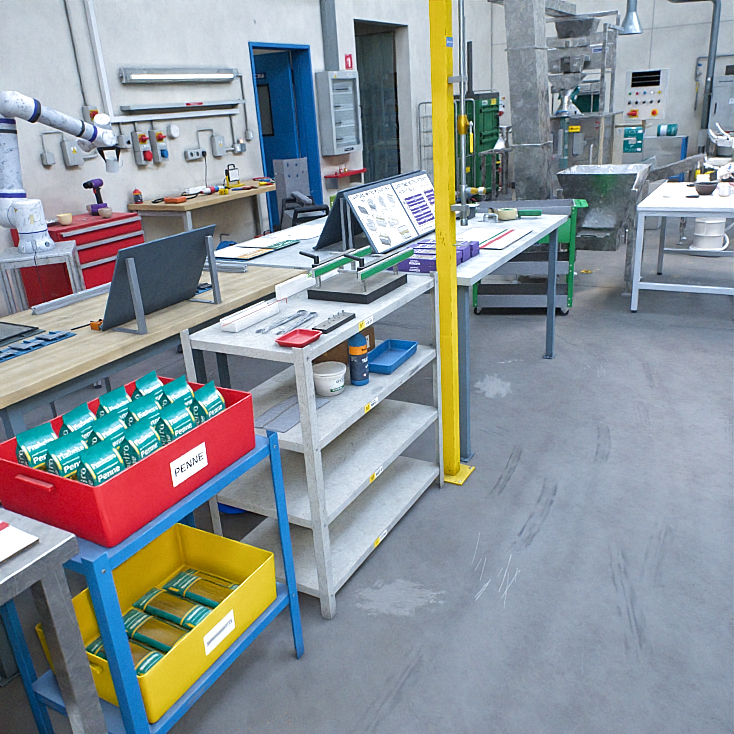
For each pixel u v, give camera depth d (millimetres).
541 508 2709
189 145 5857
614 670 1939
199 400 1667
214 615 1704
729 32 9802
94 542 1418
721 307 4914
